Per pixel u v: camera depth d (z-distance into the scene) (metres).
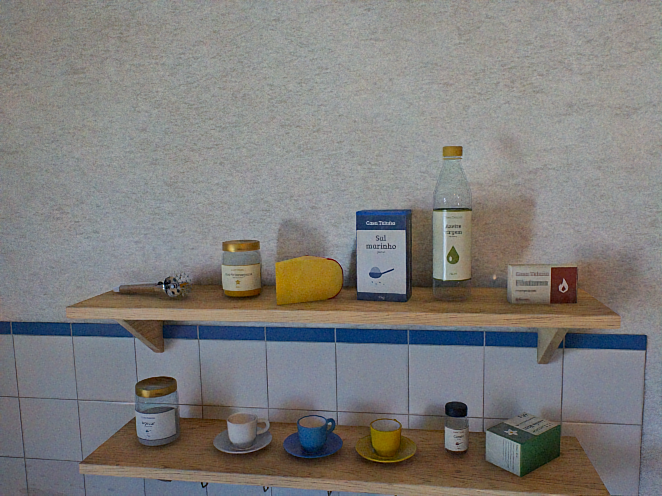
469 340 1.125
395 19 1.074
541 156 1.064
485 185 1.087
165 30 1.148
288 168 1.144
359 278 1.011
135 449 1.106
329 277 1.023
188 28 1.140
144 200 1.203
